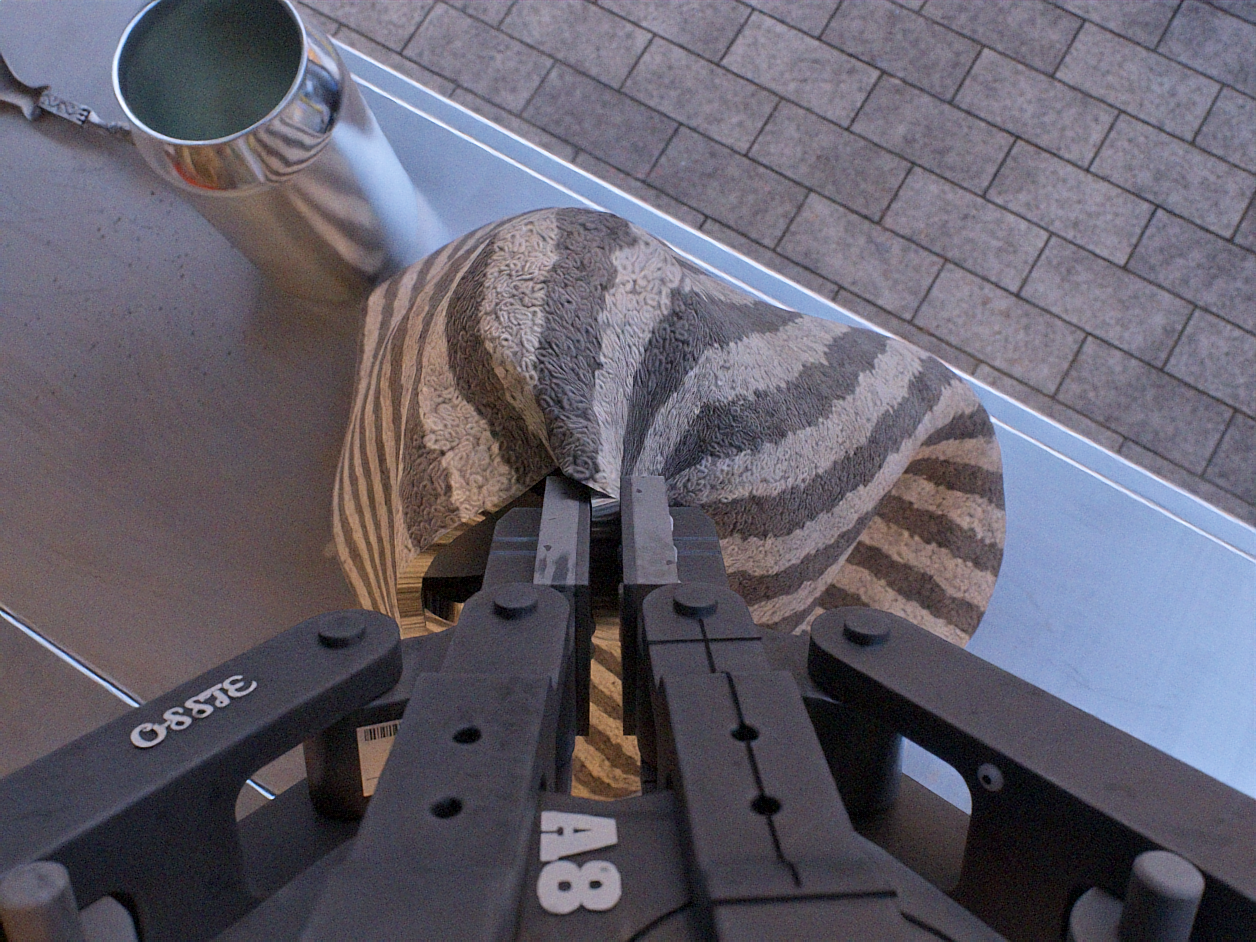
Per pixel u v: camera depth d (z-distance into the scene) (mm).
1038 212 1356
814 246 1366
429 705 92
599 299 159
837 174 1384
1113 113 1376
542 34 1453
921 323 1336
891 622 115
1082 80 1389
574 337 156
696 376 168
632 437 161
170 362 400
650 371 161
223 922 99
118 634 380
